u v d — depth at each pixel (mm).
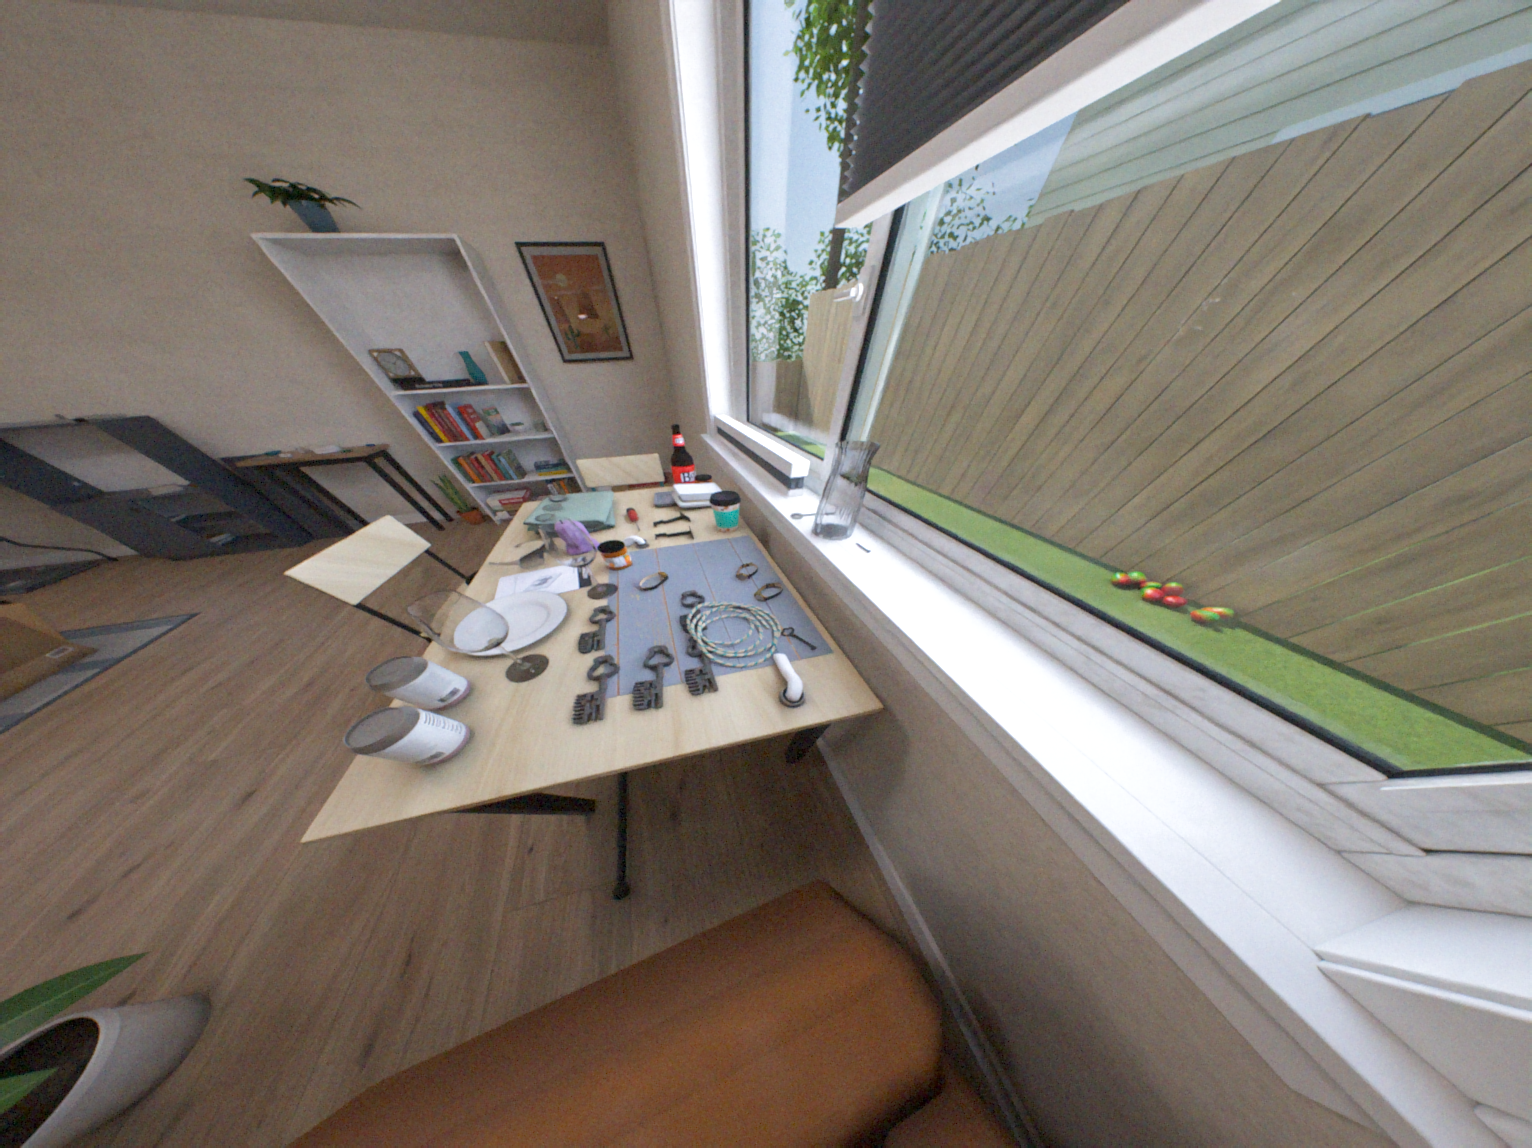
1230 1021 216
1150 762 266
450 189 1466
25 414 1736
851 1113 280
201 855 873
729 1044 313
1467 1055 144
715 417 1268
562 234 1640
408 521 2661
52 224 1331
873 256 450
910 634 394
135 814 962
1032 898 371
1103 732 288
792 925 461
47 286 1442
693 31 659
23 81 1116
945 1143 262
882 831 746
